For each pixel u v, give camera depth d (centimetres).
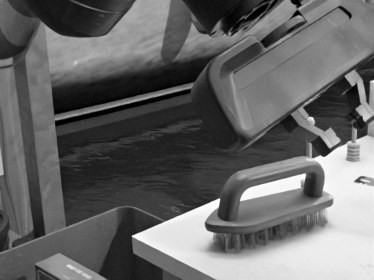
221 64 54.9
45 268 136.0
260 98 55.8
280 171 75.0
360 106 59.6
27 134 185.2
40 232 194.2
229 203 73.1
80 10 53.2
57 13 53.0
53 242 149.8
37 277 138.8
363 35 61.2
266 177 74.1
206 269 70.9
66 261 138.4
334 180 92.4
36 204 191.6
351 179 92.5
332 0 61.6
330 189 89.5
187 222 81.7
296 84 57.3
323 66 58.7
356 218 81.1
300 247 74.7
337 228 78.8
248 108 55.1
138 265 163.9
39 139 184.1
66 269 135.3
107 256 161.0
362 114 59.3
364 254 72.7
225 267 71.2
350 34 60.9
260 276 69.2
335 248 74.2
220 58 55.0
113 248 161.8
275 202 77.6
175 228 80.3
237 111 54.6
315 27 60.3
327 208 84.0
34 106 180.8
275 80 56.8
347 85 60.3
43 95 182.0
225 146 56.2
